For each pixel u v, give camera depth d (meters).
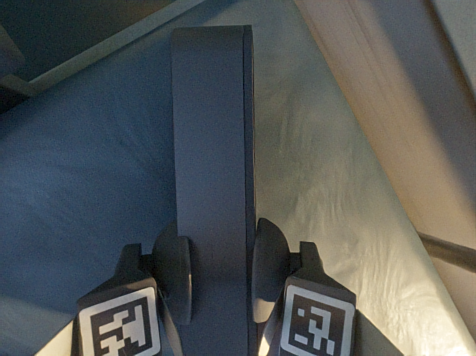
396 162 0.445
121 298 0.070
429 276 0.221
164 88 0.171
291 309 0.076
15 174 0.158
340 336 0.069
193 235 0.095
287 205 0.192
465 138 0.316
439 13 0.243
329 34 0.411
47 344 0.056
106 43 0.244
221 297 0.096
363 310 0.210
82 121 0.163
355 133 0.201
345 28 0.377
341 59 0.419
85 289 0.170
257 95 0.183
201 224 0.095
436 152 0.363
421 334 0.222
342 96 0.199
